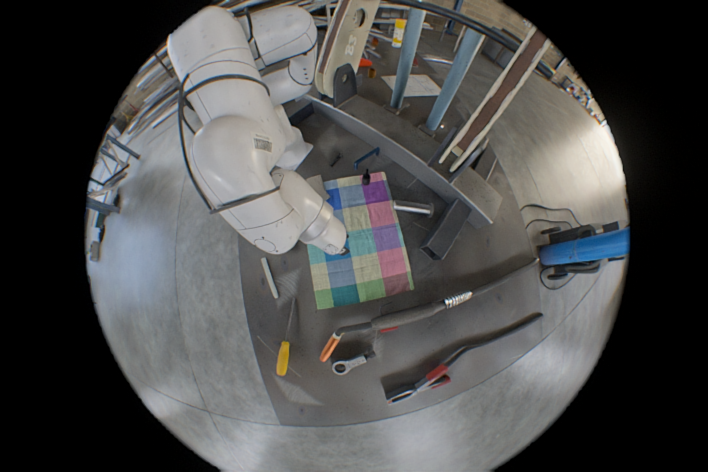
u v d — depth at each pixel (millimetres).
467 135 283
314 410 344
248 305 415
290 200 189
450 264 450
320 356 375
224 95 93
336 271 442
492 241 467
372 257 451
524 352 373
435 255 453
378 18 1783
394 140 449
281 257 449
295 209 192
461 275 443
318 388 364
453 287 435
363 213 479
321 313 417
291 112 504
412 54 348
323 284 434
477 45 214
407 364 385
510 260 453
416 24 249
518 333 393
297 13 99
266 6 1424
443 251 398
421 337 403
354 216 477
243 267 439
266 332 399
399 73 427
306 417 335
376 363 386
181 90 67
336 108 481
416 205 452
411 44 314
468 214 423
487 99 217
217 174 104
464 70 295
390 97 607
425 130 553
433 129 549
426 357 389
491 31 160
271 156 145
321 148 532
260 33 101
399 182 506
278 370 348
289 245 192
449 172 429
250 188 124
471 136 279
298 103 516
